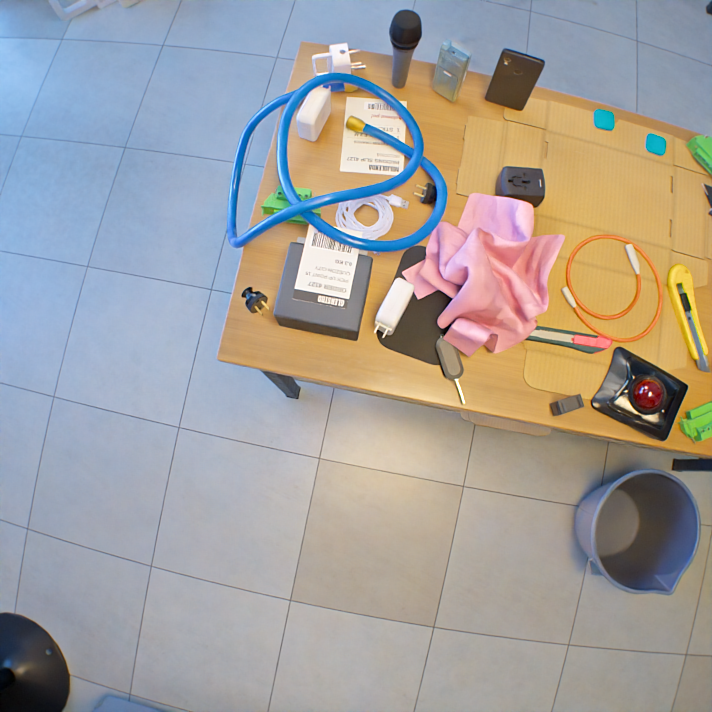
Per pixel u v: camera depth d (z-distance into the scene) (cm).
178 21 191.8
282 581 163.7
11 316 175.3
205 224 179.7
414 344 92.5
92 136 184.8
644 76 189.1
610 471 168.3
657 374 89.0
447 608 162.5
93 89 187.7
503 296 86.2
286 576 163.9
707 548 164.4
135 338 174.3
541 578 163.7
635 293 93.9
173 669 159.3
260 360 92.4
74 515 166.1
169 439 169.8
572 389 91.5
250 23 191.4
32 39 191.7
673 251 95.4
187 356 173.5
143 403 171.3
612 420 91.0
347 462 168.9
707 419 88.8
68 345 173.9
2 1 195.2
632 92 187.9
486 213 94.2
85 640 160.3
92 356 173.4
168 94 187.0
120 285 176.8
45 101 187.2
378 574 164.1
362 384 91.9
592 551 139.0
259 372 172.8
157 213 180.3
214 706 157.6
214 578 163.7
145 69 188.7
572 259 94.2
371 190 87.6
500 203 92.1
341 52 94.7
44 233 179.5
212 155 183.3
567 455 169.1
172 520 166.2
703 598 162.0
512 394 91.7
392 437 170.0
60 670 157.2
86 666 159.0
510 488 167.7
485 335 85.2
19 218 180.4
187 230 179.4
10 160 183.8
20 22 193.2
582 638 160.7
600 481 167.9
